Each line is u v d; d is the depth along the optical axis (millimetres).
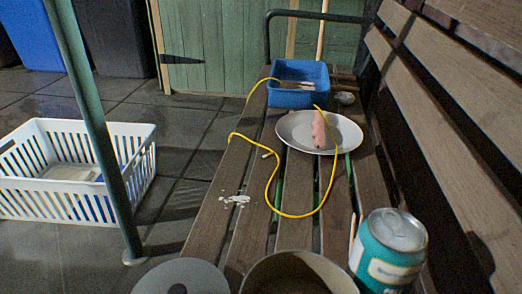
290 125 737
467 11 506
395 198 1057
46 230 1008
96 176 1238
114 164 731
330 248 452
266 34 1082
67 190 916
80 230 1010
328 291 348
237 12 1578
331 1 1475
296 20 1550
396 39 1240
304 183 575
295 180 581
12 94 1898
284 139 671
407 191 957
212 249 447
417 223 303
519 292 274
